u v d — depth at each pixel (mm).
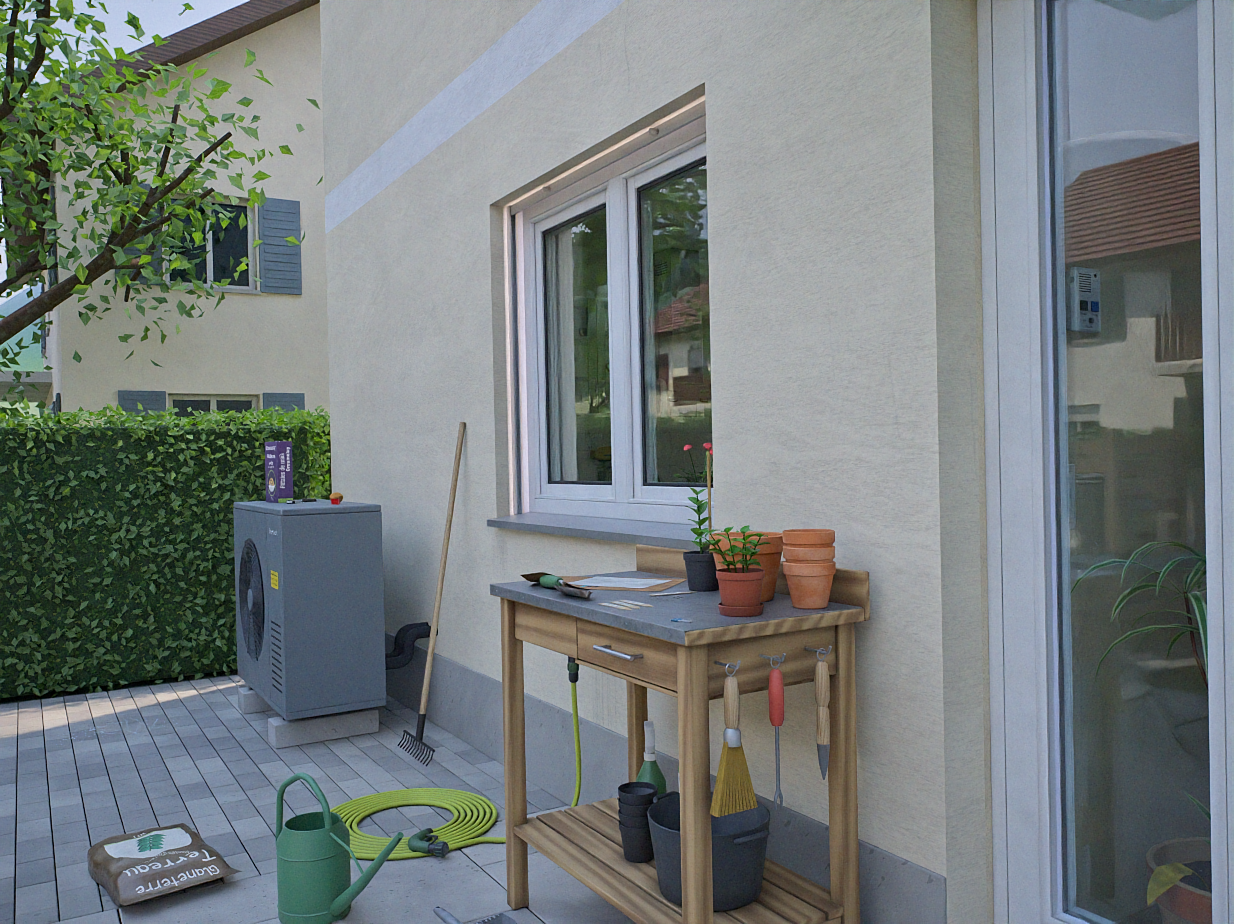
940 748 1979
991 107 2005
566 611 2229
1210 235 1637
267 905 2626
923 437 1998
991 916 2043
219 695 5055
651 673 2007
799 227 2299
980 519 2030
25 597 5123
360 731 4251
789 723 2370
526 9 3487
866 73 2108
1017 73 1951
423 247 4423
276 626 4087
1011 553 1988
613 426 3312
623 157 3118
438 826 3170
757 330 2438
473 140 3915
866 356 2127
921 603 2012
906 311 2028
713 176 2577
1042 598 1924
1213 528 1644
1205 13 1636
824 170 2224
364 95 5111
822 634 2044
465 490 4069
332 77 5613
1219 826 1647
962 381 2003
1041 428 1919
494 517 3825
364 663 4150
